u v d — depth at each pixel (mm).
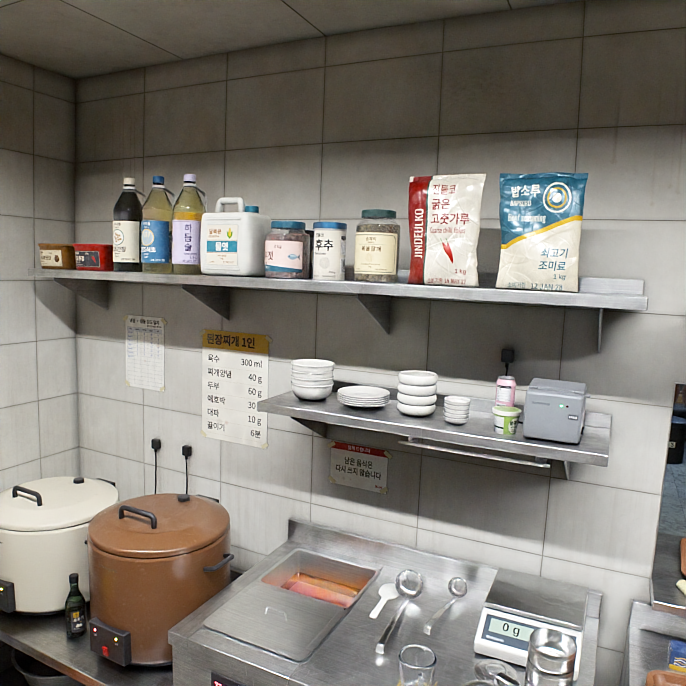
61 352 2442
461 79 1690
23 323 2266
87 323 2465
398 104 1781
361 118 1838
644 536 1588
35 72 2202
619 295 1326
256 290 2071
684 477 5388
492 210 1689
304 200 1954
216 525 1844
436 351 1803
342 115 1865
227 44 1958
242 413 2147
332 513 2021
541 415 1439
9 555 1904
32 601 1922
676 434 5746
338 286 1594
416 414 1640
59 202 2365
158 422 2338
